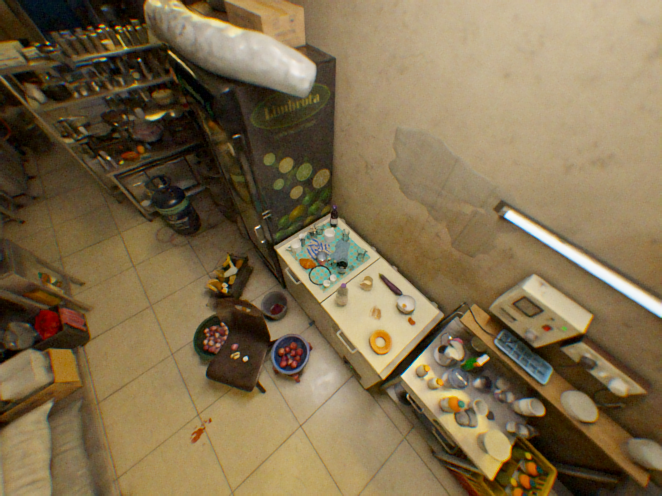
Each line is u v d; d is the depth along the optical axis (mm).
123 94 4965
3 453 1426
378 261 1898
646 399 1009
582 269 946
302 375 2194
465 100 959
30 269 2012
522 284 1103
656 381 947
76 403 1862
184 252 2882
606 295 928
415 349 2358
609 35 625
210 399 2065
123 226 3065
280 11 1153
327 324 1911
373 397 2119
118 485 1750
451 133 1068
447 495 1785
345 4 1142
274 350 2009
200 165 2897
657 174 681
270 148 1340
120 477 1774
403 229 1656
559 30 684
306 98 1282
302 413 2034
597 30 635
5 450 1436
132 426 1943
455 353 1511
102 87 2588
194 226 2947
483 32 812
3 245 1937
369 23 1099
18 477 1389
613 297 914
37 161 3701
